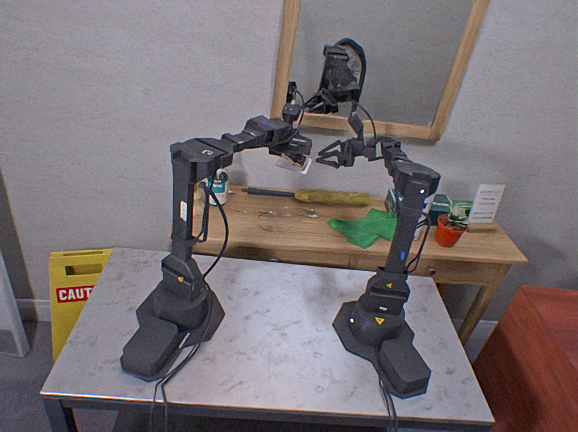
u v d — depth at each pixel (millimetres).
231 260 1272
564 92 1498
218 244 1315
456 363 1069
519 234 1853
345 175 1623
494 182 1691
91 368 914
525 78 1459
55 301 1478
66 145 1474
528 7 1329
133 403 882
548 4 1328
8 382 1655
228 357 988
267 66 1374
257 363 986
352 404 933
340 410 917
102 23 1268
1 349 1728
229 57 1350
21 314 1884
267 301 1154
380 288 1051
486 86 1465
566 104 1524
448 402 971
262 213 1454
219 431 1367
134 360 894
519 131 1571
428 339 1123
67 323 1519
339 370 1002
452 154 1606
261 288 1192
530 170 1671
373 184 1655
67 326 1523
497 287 1544
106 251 1490
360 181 1643
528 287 1397
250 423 1404
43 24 1257
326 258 1412
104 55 1319
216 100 1425
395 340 1032
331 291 1223
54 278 1450
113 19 1264
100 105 1405
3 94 1362
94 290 1097
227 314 1095
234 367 968
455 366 1061
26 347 1751
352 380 984
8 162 1493
